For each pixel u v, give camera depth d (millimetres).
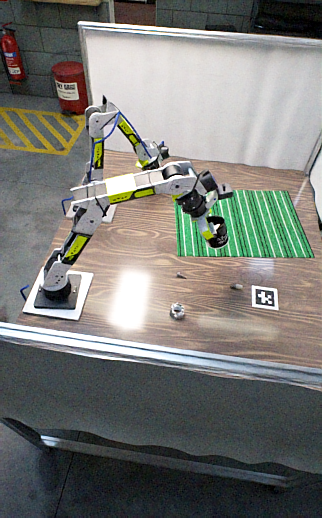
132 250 1339
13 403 747
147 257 1318
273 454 786
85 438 1575
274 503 1433
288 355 1077
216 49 1328
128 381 520
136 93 1510
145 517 1394
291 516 1406
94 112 1152
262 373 450
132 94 1521
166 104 1531
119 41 1358
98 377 520
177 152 1730
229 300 1203
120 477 1481
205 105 1511
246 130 1577
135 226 1422
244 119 1534
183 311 1137
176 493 1448
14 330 486
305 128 1524
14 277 2143
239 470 1321
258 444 712
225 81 1419
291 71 1351
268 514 1409
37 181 2748
